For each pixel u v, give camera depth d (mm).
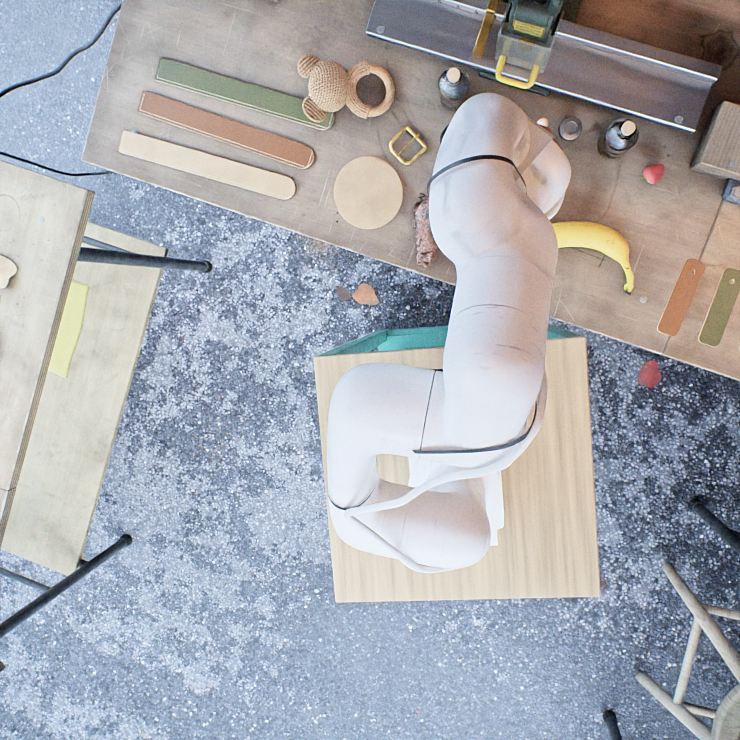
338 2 962
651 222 935
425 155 966
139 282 1701
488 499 932
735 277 925
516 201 563
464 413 542
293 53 977
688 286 934
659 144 925
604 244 920
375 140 973
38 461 1783
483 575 1020
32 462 1786
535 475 996
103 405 1745
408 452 606
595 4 919
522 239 565
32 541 1807
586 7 921
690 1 903
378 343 1557
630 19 915
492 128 585
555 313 963
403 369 611
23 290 1162
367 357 1012
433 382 599
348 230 990
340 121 977
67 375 1750
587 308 957
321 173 988
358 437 606
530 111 942
